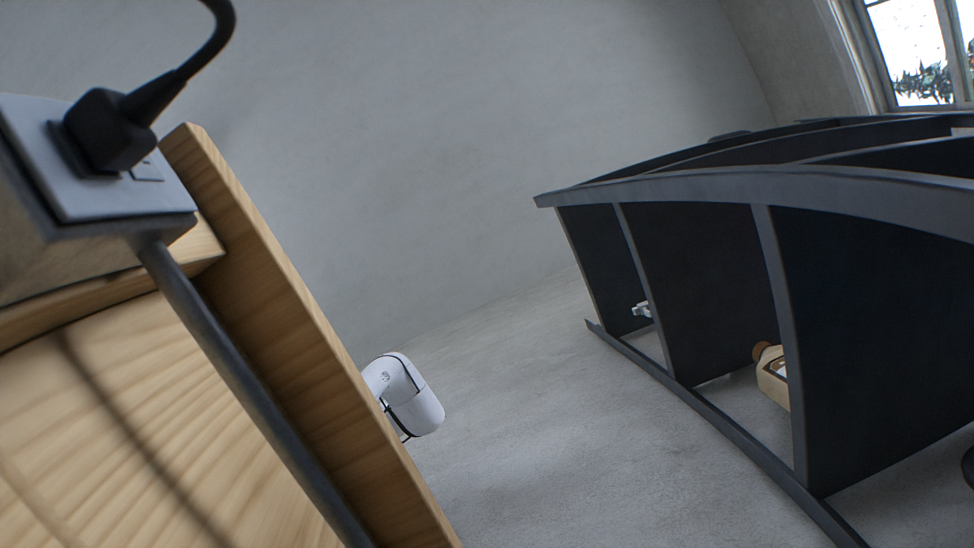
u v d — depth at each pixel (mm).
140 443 242
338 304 2121
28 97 102
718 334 698
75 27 1170
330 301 2113
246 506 316
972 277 255
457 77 1479
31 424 178
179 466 267
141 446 242
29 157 104
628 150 1599
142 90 119
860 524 417
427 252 1964
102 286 197
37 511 170
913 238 260
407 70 1469
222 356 232
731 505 553
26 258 119
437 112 1583
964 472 247
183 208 195
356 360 2283
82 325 223
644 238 622
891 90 657
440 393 1399
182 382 296
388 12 1293
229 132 1633
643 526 613
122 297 248
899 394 364
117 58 1334
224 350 232
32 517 167
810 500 442
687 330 702
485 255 1957
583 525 677
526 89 1487
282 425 259
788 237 300
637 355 898
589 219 910
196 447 288
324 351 393
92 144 123
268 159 1718
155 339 283
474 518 828
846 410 388
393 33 1360
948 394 347
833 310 330
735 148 506
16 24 1061
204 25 1289
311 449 447
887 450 406
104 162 129
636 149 1590
